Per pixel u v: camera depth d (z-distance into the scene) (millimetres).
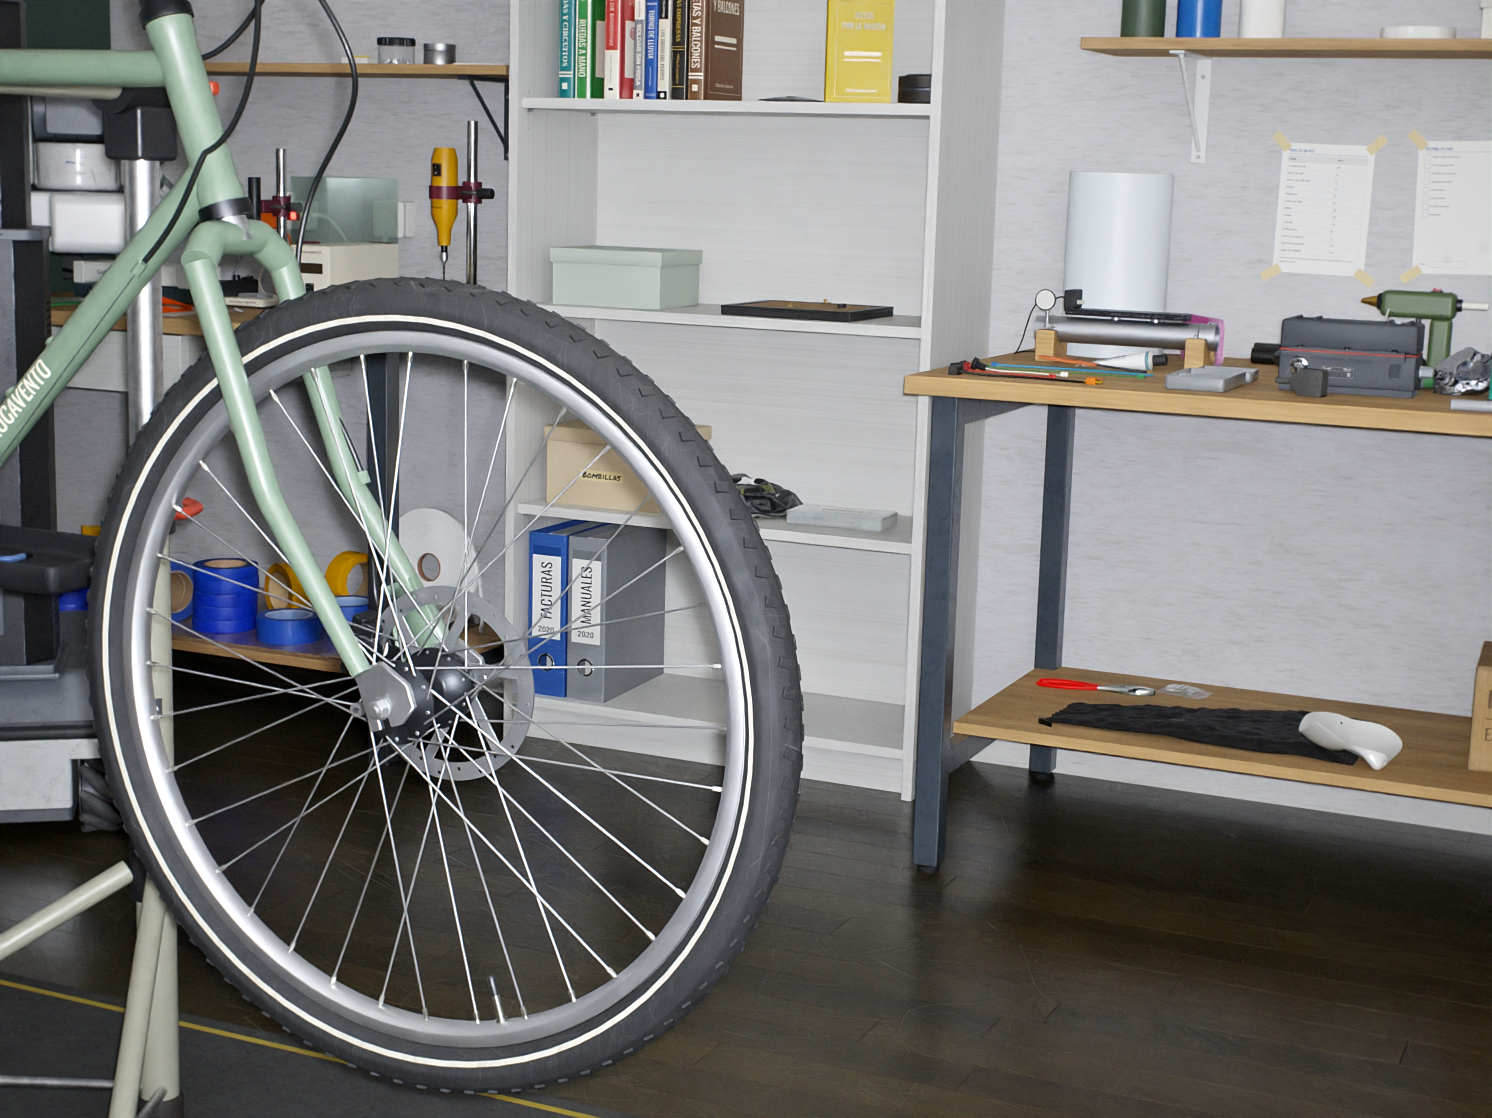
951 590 3226
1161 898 3220
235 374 1665
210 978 2799
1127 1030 2718
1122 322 3423
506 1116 2412
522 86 3798
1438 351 3260
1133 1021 2747
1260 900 3224
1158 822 3600
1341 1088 2562
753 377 4007
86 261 4234
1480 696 3199
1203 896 3234
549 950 2934
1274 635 3691
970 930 3060
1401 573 3589
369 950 2914
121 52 1729
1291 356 3083
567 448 3916
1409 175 3491
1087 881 3288
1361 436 3583
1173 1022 2748
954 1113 2463
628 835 3446
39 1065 2510
